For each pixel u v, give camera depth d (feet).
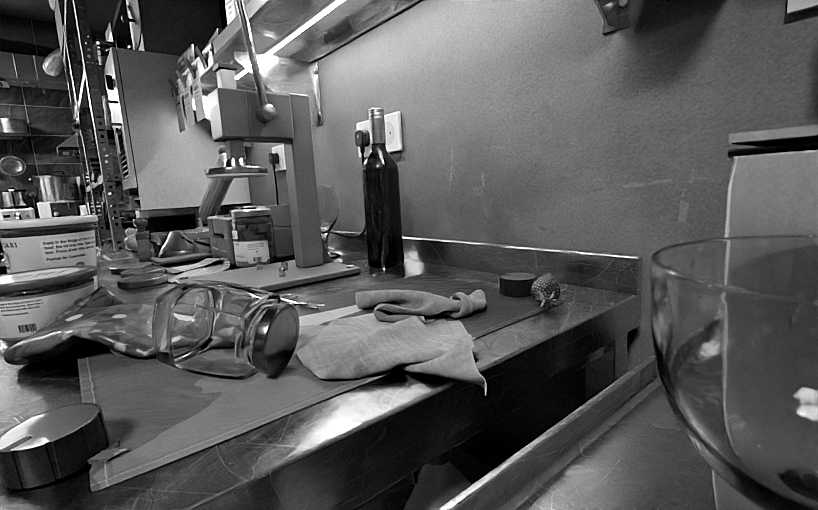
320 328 1.588
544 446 0.875
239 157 2.381
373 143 2.666
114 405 1.072
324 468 0.865
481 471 2.427
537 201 2.251
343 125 3.621
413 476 1.416
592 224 2.034
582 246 2.090
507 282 1.866
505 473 0.793
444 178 2.767
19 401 1.132
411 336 1.381
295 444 0.866
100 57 5.560
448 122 2.670
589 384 1.907
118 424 0.980
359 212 3.619
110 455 0.842
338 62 3.544
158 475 0.793
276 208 3.274
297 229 2.654
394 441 0.982
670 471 0.865
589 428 0.999
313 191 2.657
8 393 1.185
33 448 0.768
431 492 1.471
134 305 1.606
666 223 1.783
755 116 1.511
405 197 3.108
